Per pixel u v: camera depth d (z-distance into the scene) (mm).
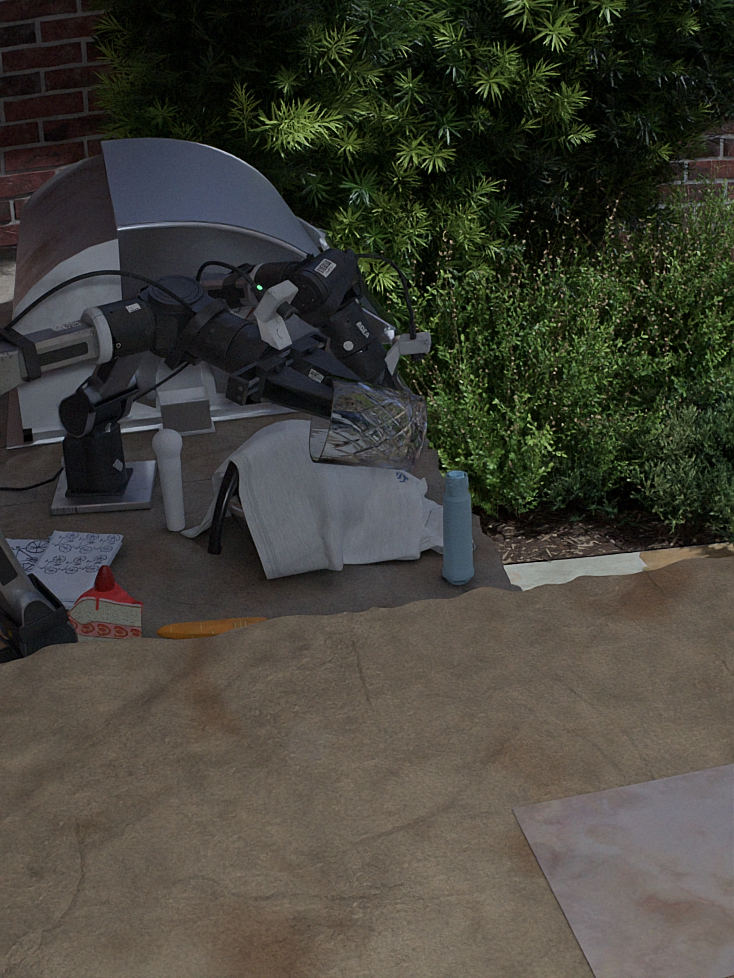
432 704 1351
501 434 4013
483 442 3885
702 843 1138
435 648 1442
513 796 1216
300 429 1922
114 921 1085
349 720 1333
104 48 3488
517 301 4023
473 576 1884
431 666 1412
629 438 4135
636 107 3840
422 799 1219
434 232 3816
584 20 3692
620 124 3874
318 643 1460
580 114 3824
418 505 1966
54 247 2373
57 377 2338
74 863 1152
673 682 1362
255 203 2527
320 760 1277
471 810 1201
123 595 1746
